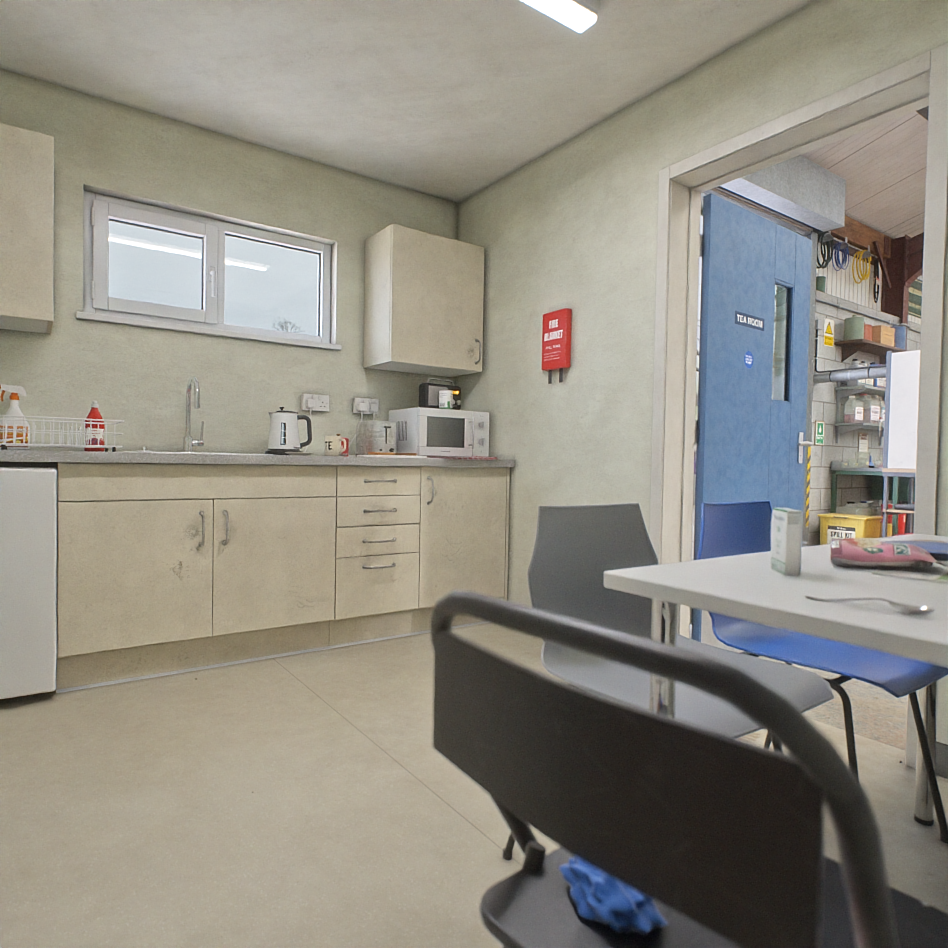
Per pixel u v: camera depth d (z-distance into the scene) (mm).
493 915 630
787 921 359
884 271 7523
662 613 993
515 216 3503
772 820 365
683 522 2757
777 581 965
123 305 2978
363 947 1178
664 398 2681
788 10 2229
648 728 419
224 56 2545
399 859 1438
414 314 3435
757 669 1366
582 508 1551
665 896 411
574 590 1501
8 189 2413
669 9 2235
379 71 2625
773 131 2285
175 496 2550
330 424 3531
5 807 1618
